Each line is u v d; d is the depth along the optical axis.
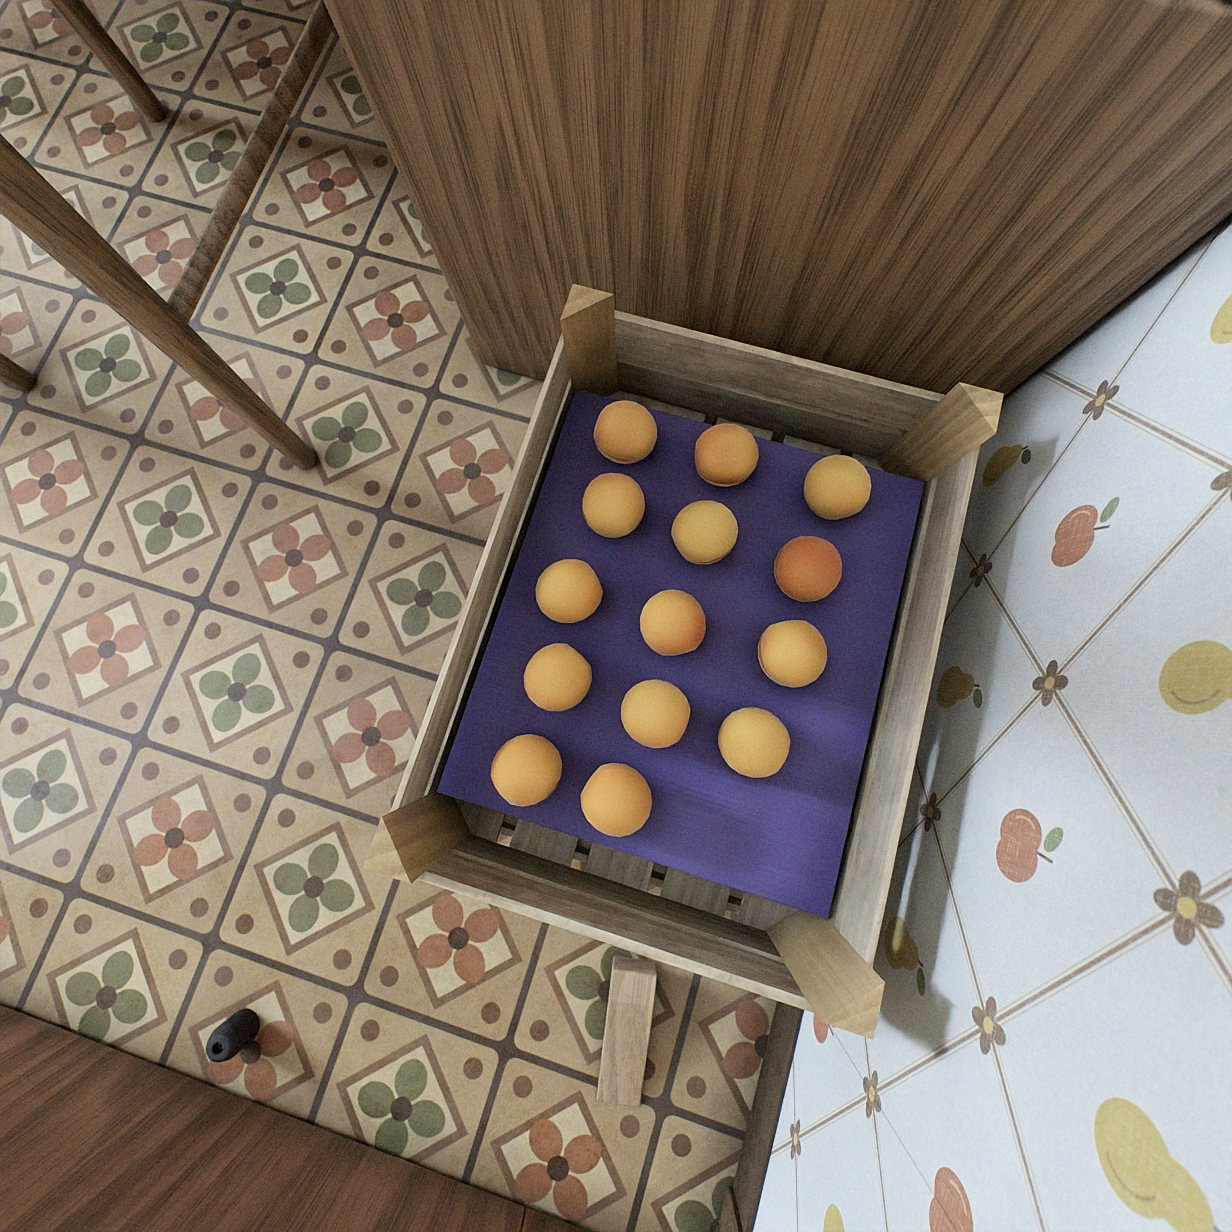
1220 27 0.215
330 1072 0.513
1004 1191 0.241
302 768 0.562
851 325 0.415
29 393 0.642
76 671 0.584
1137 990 0.212
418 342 0.645
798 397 0.414
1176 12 0.215
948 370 0.429
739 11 0.255
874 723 0.392
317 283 0.661
